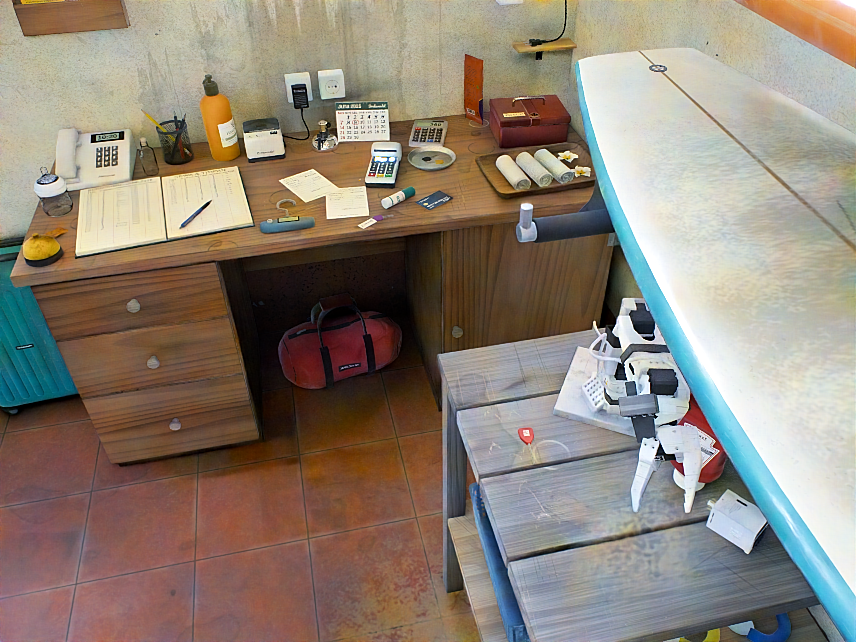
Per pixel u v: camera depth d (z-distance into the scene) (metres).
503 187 1.889
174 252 1.685
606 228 0.921
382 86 2.150
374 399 2.366
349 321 2.378
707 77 1.089
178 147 2.104
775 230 0.798
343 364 2.318
